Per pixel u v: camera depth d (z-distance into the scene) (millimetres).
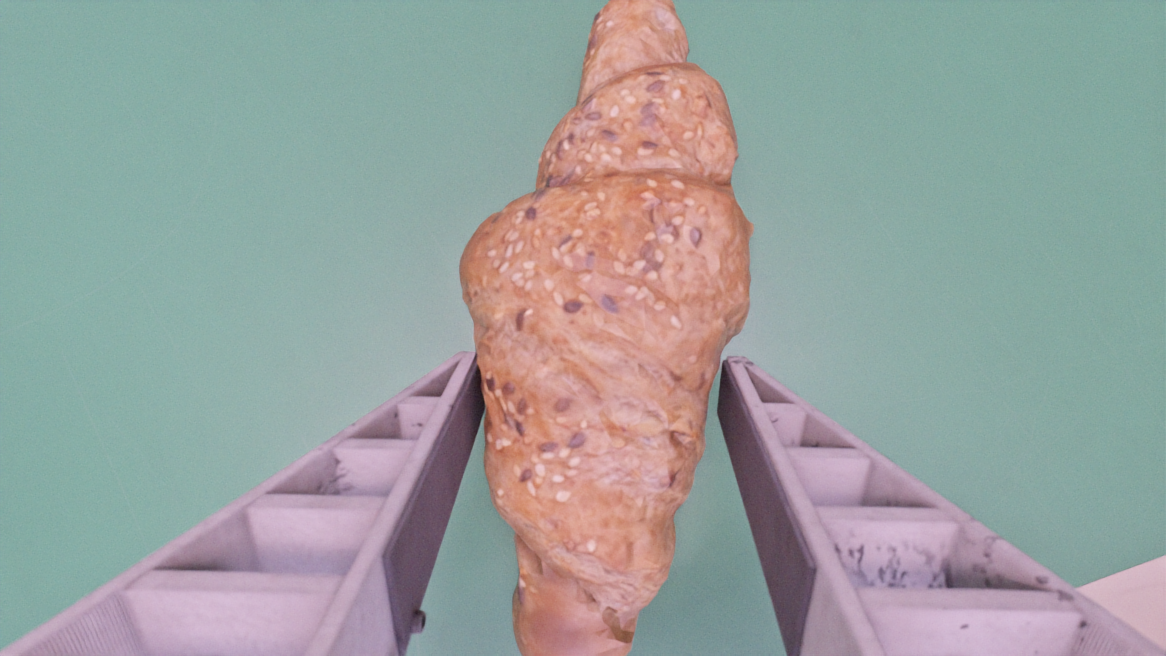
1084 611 71
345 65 171
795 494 91
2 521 154
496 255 121
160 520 154
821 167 164
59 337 161
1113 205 162
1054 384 155
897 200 163
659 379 116
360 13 174
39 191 167
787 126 166
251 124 169
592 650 123
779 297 159
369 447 102
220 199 166
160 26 174
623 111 127
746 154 165
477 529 152
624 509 119
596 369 114
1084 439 153
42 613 151
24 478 156
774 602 94
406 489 91
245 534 88
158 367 160
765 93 168
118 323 161
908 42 169
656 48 141
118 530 154
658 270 114
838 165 164
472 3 173
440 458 104
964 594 73
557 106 168
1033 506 151
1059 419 154
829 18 171
